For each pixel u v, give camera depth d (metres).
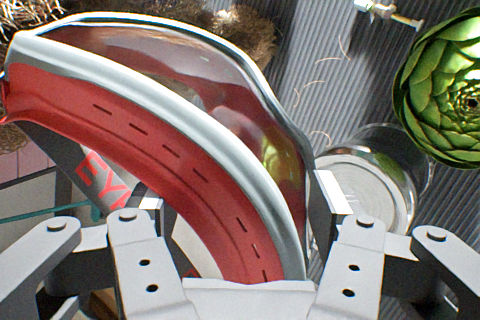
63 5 0.292
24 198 2.134
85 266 0.111
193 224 0.135
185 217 0.134
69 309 0.110
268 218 0.133
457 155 0.262
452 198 0.388
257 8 0.446
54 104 0.133
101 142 0.131
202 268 1.924
